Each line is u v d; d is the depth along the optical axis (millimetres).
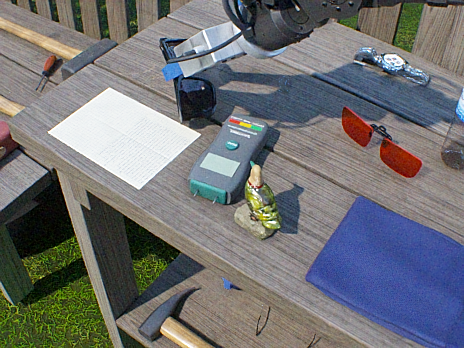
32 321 1403
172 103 764
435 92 810
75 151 692
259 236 600
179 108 701
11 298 1370
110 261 983
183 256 1233
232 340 1090
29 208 1445
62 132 716
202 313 1132
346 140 722
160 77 807
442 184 671
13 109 1172
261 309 1143
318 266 566
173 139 712
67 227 1638
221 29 560
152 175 666
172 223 616
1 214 1005
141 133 718
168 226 614
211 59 559
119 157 686
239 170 636
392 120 756
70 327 1400
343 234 591
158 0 1323
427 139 731
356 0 455
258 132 683
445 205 646
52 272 1520
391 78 829
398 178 676
